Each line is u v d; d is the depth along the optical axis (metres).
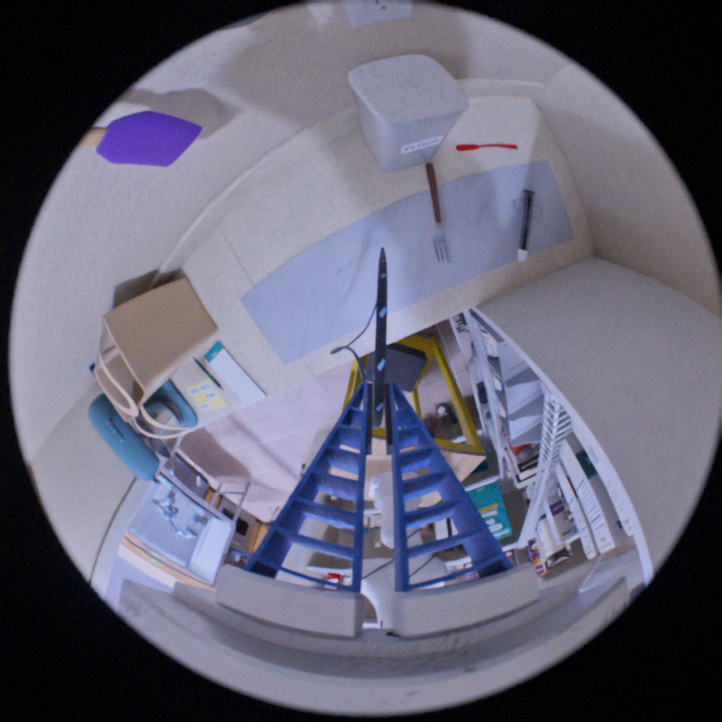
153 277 0.354
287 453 2.184
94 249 0.112
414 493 0.059
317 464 0.060
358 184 0.337
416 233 0.375
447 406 1.660
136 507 0.370
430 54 0.085
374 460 0.637
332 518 0.050
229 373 0.554
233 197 0.309
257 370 0.550
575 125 0.122
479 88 0.161
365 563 0.409
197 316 0.439
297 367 0.537
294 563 0.894
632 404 0.108
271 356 0.526
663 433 0.060
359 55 0.084
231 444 2.241
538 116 0.183
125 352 0.239
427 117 0.131
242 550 2.735
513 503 0.984
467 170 0.303
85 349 0.235
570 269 0.351
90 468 0.256
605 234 0.257
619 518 0.086
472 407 1.734
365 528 1.096
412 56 0.077
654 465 0.054
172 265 0.366
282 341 0.501
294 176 0.328
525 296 0.369
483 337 0.534
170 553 1.369
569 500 0.209
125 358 0.237
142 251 0.236
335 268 0.417
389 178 0.328
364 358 0.927
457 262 0.395
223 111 0.103
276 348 0.511
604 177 0.159
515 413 0.513
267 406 1.861
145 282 0.336
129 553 0.949
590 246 0.323
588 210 0.271
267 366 0.541
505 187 0.305
